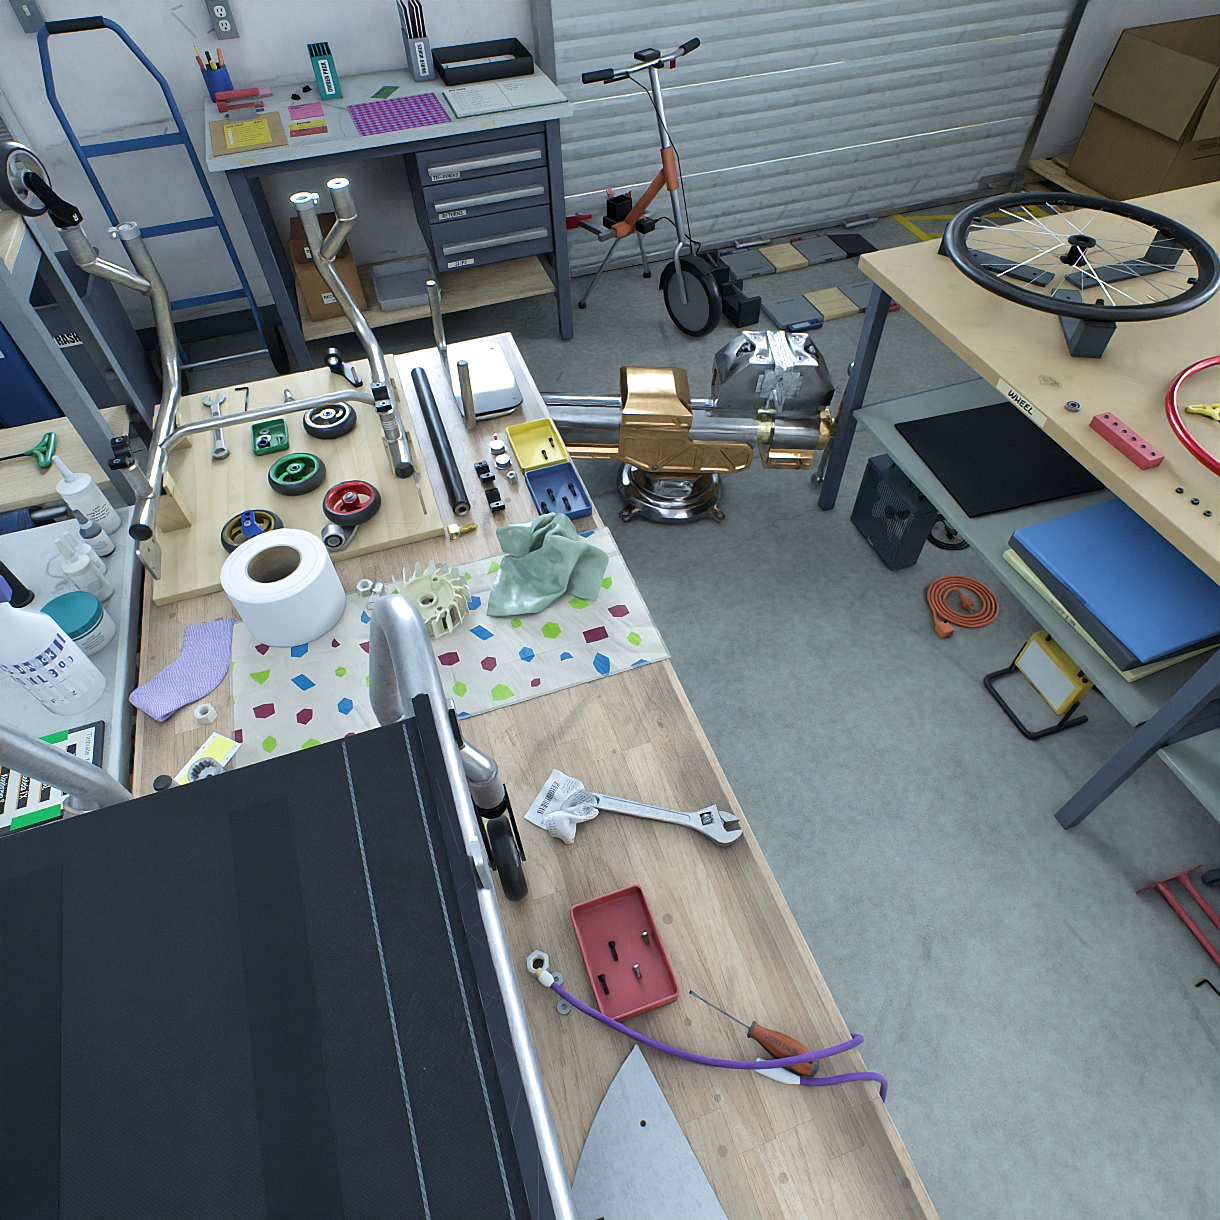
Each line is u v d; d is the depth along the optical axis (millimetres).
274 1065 436
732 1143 771
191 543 1307
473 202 2759
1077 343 1652
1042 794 1951
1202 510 1368
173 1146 416
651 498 2576
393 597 629
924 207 4009
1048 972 1688
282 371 3166
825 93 3441
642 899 916
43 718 1114
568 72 3063
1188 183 3544
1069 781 1971
